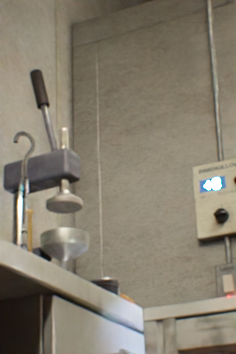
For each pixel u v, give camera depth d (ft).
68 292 4.557
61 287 4.500
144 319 3.485
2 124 9.048
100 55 10.660
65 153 6.418
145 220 9.681
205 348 3.368
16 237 6.453
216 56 9.959
